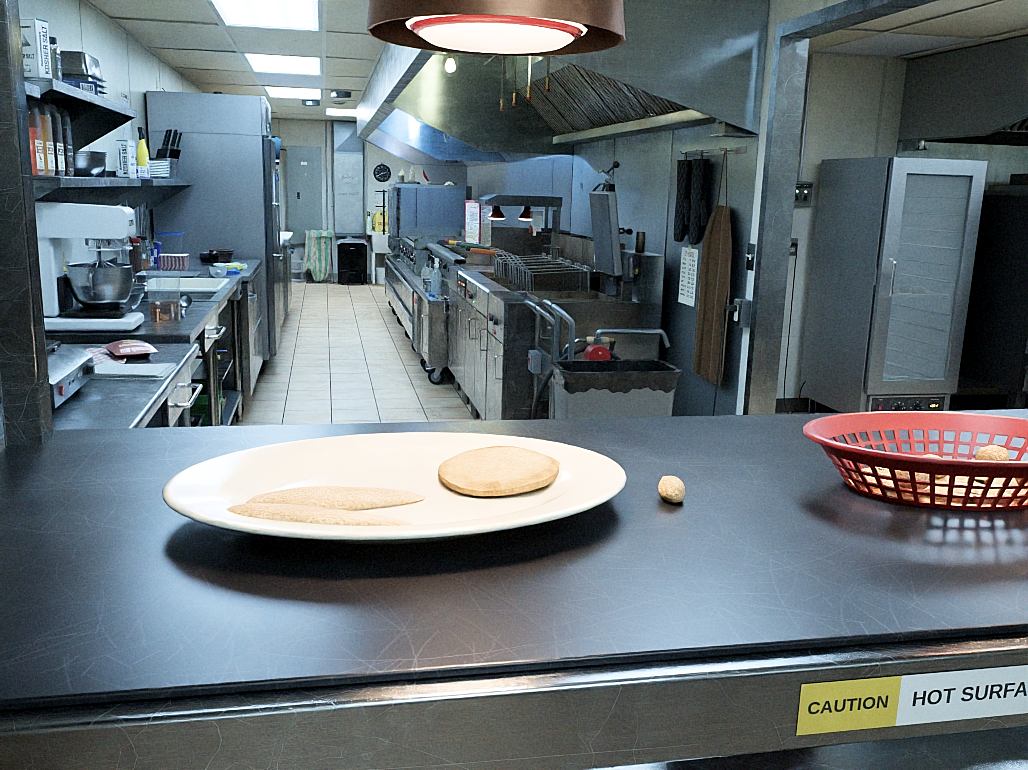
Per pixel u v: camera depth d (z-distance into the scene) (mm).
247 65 7454
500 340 4781
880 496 715
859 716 484
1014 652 497
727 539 625
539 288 5560
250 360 5841
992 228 5573
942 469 676
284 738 422
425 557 579
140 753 410
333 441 750
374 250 13854
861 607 527
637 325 4835
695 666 468
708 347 4309
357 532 552
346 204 14010
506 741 445
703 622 503
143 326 3601
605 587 543
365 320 10249
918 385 5629
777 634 492
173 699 424
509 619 499
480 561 576
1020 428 795
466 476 683
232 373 5787
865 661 480
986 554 612
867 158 5523
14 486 688
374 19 578
